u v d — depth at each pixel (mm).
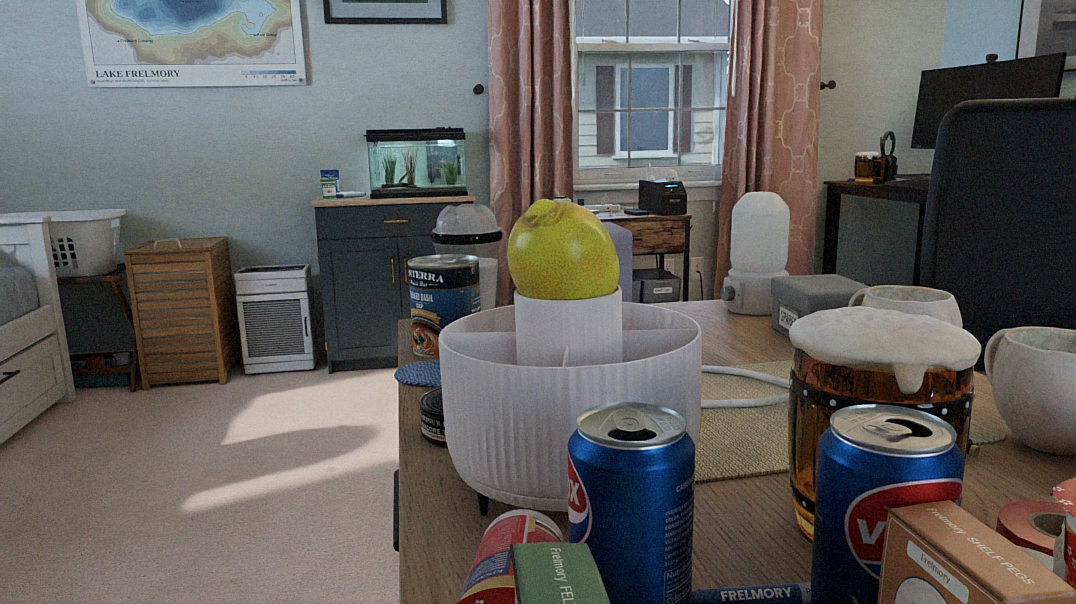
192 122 3350
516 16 3421
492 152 3482
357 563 1848
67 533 2022
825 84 3779
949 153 1449
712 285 3948
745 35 3536
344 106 3446
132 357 3508
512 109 3529
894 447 344
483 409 489
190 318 3157
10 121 3226
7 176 3269
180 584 1777
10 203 3293
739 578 451
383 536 1970
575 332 514
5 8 3134
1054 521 482
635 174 3844
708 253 3906
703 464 600
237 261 3510
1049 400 578
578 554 300
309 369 3384
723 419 693
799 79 3673
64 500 2210
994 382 626
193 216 3434
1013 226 1453
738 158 3682
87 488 2284
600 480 359
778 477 581
